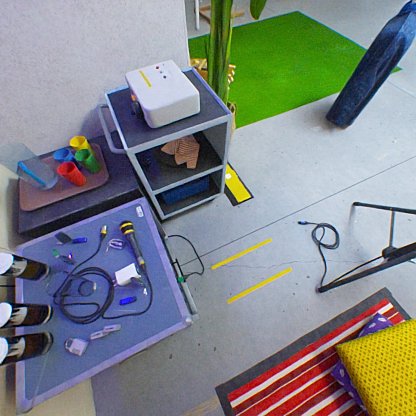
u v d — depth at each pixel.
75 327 0.625
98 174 0.936
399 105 1.969
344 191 1.521
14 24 0.696
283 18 2.976
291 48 2.552
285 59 2.432
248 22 2.959
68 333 0.618
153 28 0.868
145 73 0.846
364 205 1.342
